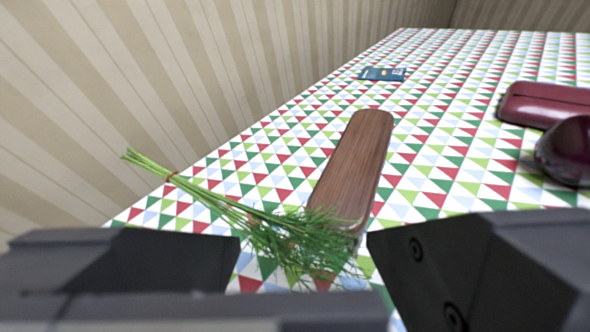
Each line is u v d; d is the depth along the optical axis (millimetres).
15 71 211
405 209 196
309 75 555
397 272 87
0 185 234
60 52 228
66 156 266
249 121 467
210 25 329
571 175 168
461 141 249
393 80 383
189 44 318
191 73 337
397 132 279
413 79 380
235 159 289
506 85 322
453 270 53
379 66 445
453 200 195
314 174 246
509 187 196
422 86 357
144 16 267
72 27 227
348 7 560
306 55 516
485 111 283
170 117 341
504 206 184
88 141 276
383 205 203
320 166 254
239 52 384
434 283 62
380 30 740
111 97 276
